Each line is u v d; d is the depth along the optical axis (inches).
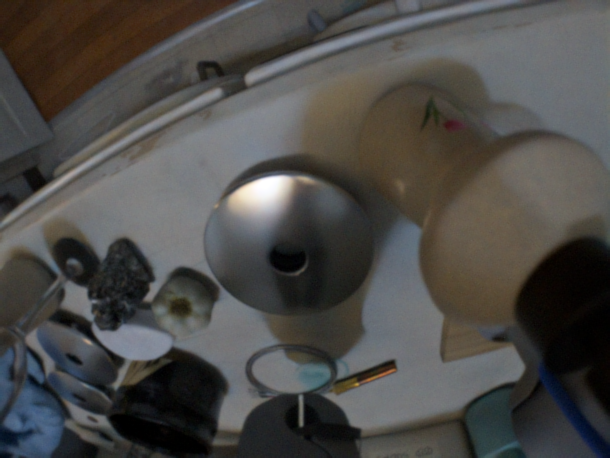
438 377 12.10
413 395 12.92
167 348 10.05
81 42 34.78
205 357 11.89
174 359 12.19
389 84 6.36
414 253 8.69
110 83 38.06
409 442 14.31
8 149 32.95
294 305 8.63
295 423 7.38
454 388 12.65
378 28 7.46
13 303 8.17
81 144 43.11
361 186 7.71
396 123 5.15
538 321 2.05
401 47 6.04
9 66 34.98
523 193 2.31
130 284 8.57
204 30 34.52
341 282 8.10
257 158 7.48
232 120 7.01
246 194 6.95
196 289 8.91
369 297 9.65
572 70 5.53
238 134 7.18
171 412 9.49
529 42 5.40
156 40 35.18
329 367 11.47
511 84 6.00
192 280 9.15
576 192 2.14
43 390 14.96
